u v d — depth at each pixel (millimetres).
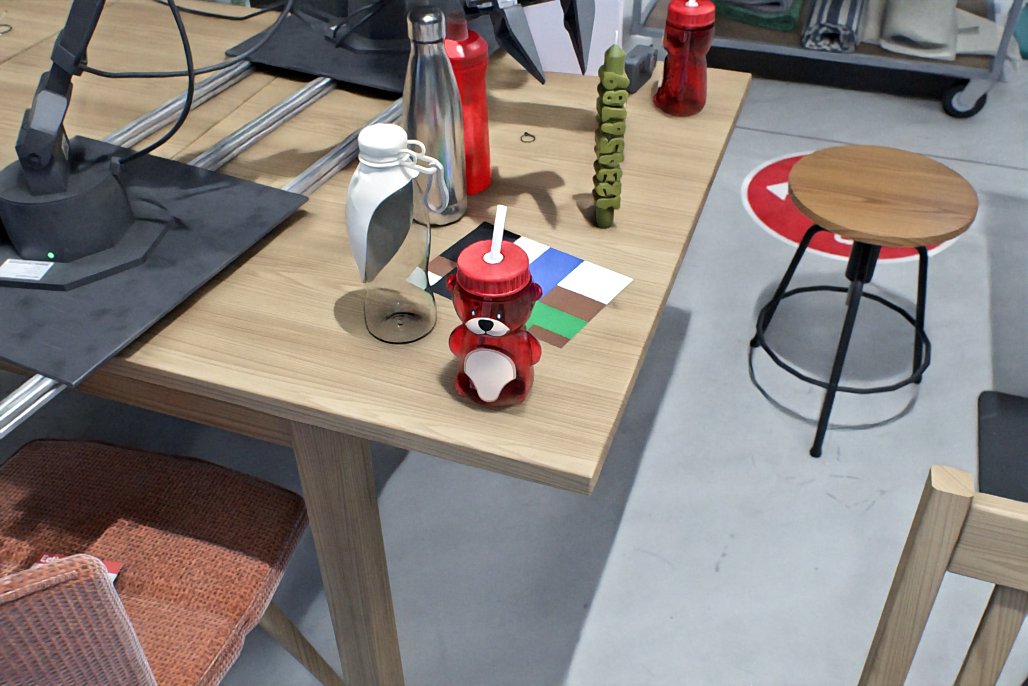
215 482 1242
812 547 1735
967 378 2085
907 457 1905
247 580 1120
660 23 3204
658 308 1038
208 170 1222
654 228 1159
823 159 1818
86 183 1036
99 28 1665
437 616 1628
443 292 1060
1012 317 2249
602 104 1055
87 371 922
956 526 733
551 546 1741
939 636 1591
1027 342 2178
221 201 1163
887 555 1720
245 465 1902
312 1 1629
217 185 1193
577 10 953
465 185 1155
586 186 1236
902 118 3039
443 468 1892
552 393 933
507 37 969
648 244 1132
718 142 1326
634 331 1006
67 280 1023
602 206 1130
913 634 793
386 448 1935
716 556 1721
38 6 1746
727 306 2290
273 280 1081
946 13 3084
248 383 947
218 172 1218
